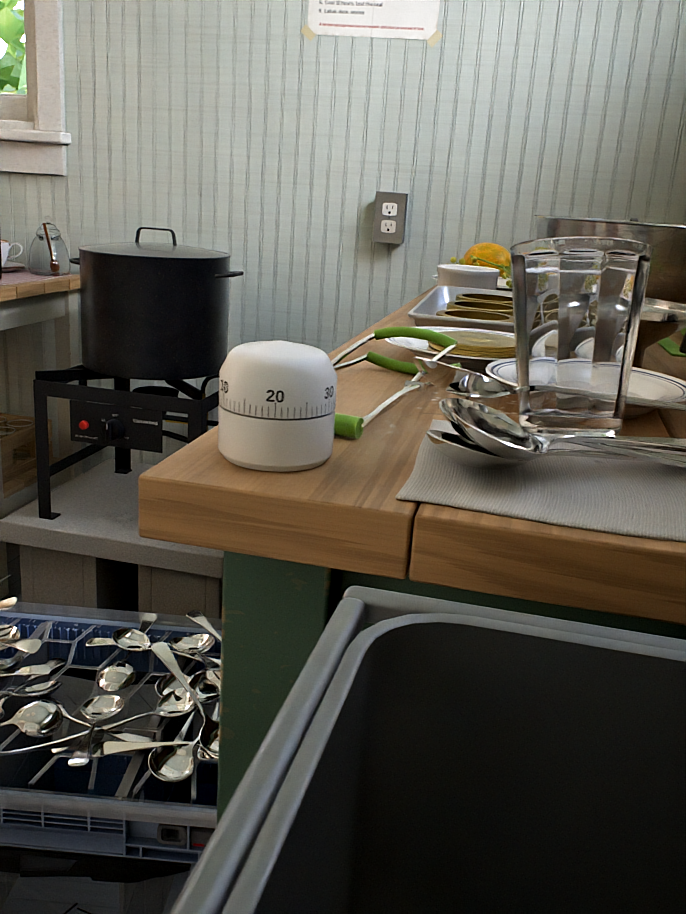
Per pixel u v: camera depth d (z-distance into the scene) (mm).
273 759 217
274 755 219
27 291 1967
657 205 1894
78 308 2298
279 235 2114
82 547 1827
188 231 2166
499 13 1864
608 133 1878
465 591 448
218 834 191
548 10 1840
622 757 295
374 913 327
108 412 1771
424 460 468
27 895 1227
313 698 245
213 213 2138
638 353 750
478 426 453
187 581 1834
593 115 1875
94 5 2067
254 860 184
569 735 297
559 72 1868
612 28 1821
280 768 215
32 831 946
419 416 569
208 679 1131
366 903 323
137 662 1313
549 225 1185
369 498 409
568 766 301
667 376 653
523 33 1864
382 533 398
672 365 827
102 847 941
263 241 2127
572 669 290
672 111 1837
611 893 311
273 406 424
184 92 2073
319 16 1951
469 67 1908
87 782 1384
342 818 272
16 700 1200
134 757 1006
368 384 655
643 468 482
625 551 373
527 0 1844
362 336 874
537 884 317
